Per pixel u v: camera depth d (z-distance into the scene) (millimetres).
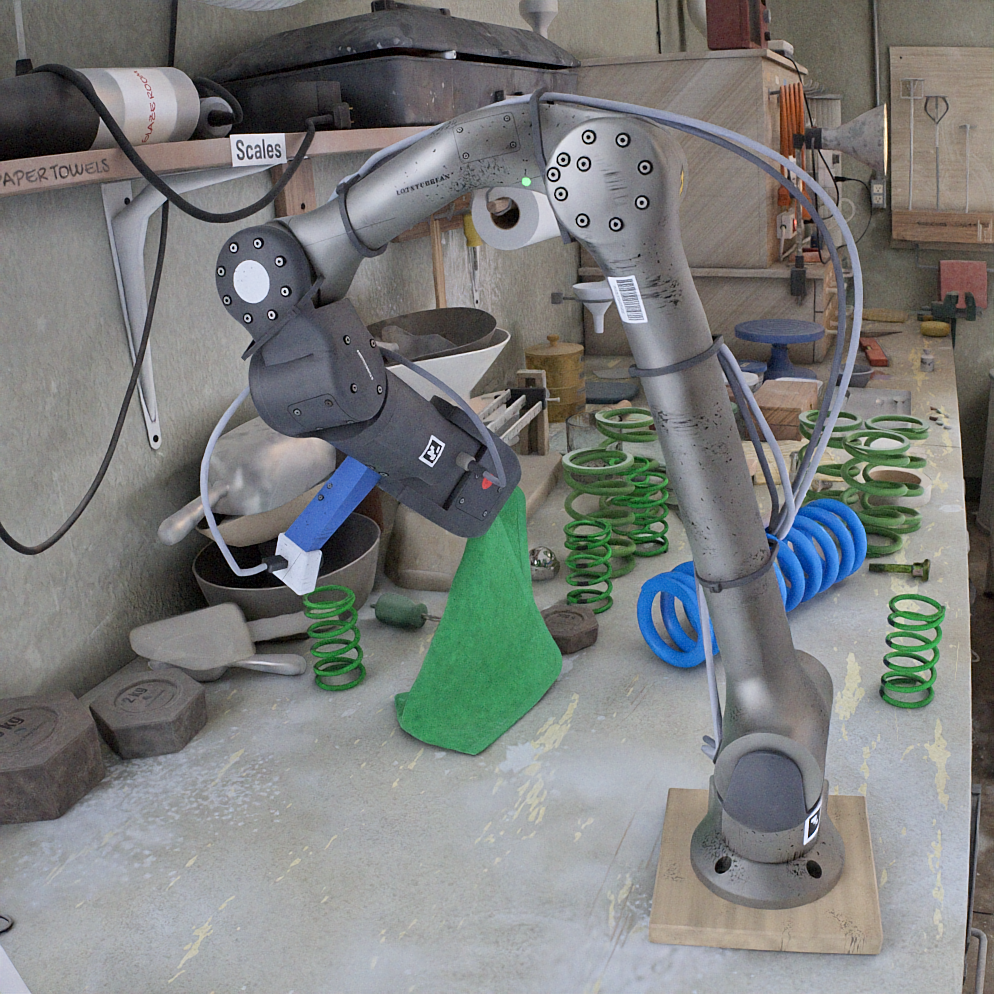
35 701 825
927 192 3334
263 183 1145
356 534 1168
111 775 815
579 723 853
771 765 551
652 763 789
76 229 890
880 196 3385
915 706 821
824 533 998
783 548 963
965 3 3044
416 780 791
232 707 914
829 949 572
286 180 736
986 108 3137
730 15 1848
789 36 3348
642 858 682
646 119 515
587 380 2014
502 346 1257
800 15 3303
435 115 998
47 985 583
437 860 696
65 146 613
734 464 544
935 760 750
